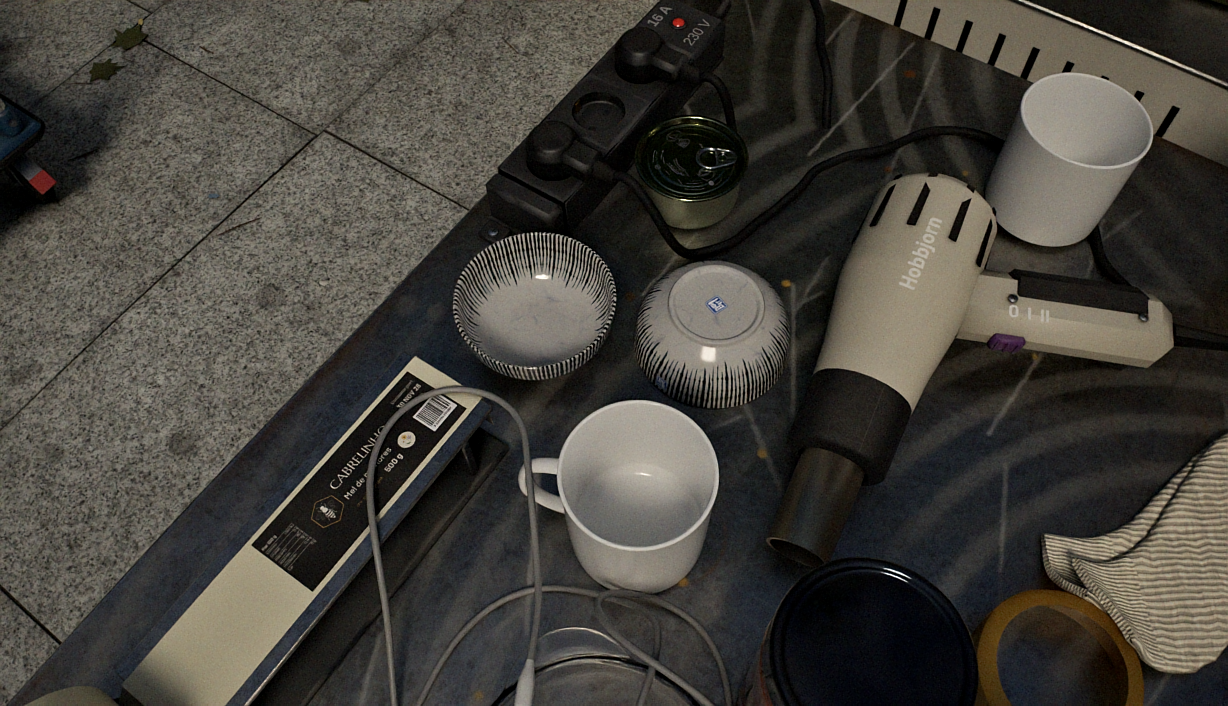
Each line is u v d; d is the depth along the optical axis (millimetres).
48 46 2067
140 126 1929
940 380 612
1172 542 542
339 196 1819
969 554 552
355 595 542
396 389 558
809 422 543
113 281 1728
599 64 713
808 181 693
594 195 678
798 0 804
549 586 544
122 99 1972
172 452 1546
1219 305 636
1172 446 584
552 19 2063
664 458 558
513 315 639
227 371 1623
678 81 689
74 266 1748
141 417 1581
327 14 2089
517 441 597
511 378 620
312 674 520
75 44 2067
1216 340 569
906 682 367
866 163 708
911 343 549
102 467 1535
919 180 587
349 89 1967
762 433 595
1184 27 736
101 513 1493
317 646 528
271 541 512
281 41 2048
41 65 2036
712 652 524
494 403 611
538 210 642
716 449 590
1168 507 555
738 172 662
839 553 554
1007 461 582
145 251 1762
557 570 553
